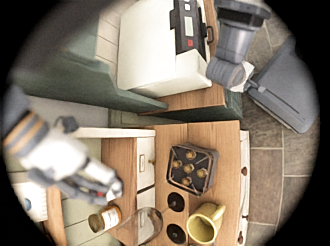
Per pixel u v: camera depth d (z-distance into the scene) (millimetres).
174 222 463
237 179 363
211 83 522
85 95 405
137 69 520
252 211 1031
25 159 140
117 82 587
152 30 490
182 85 503
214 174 384
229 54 264
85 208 477
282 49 794
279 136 973
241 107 1043
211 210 355
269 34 1025
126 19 590
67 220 419
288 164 920
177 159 413
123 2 54
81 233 450
